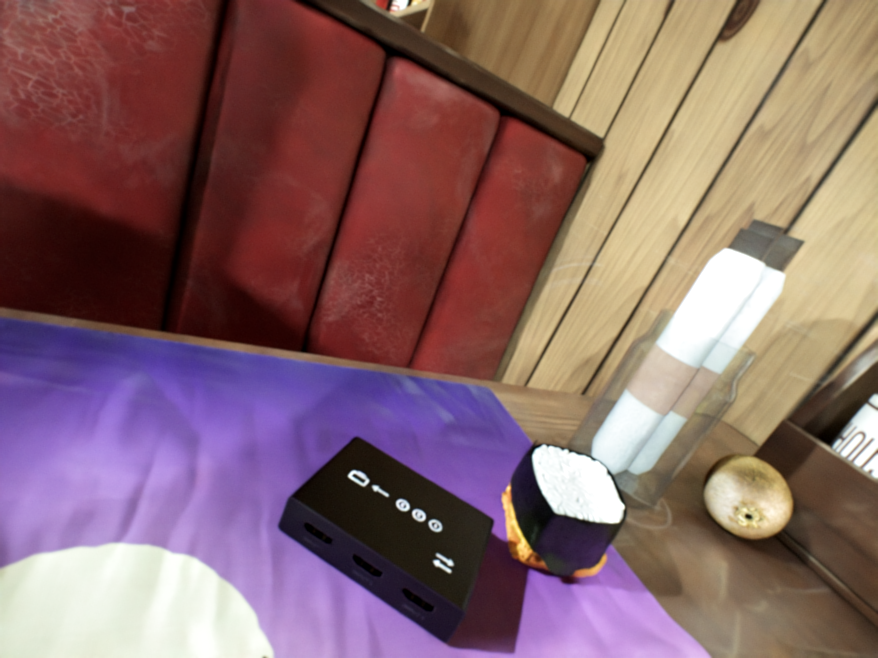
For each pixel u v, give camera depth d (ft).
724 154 2.239
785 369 1.853
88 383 0.723
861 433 1.125
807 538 1.133
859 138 1.777
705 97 2.384
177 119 1.959
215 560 0.549
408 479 0.711
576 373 2.809
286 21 1.970
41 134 1.803
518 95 2.542
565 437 1.232
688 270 2.293
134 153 1.948
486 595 0.660
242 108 2.037
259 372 0.932
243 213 2.218
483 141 2.563
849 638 0.924
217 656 0.462
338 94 2.169
